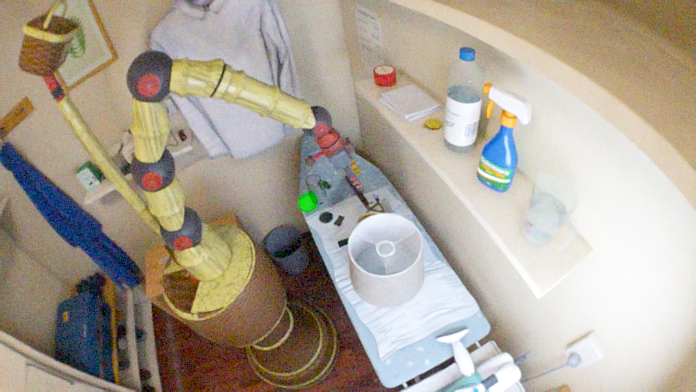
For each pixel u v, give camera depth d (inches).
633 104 5.51
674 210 10.40
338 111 63.59
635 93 5.81
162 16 37.22
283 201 75.11
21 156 37.11
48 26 14.74
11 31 23.07
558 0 11.86
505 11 10.25
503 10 10.34
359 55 50.38
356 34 47.32
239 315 34.76
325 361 59.57
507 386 25.05
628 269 15.16
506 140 20.59
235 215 65.72
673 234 10.68
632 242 14.47
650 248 12.83
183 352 69.09
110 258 57.52
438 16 11.84
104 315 53.61
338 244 44.03
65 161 43.61
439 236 49.89
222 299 33.57
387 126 52.77
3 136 31.92
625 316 15.74
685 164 4.03
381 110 34.13
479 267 39.74
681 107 5.17
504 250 21.08
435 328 34.12
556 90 17.52
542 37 8.32
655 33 8.03
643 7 7.93
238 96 23.81
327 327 63.93
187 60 20.65
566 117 17.64
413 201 55.46
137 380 54.21
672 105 5.28
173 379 63.95
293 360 56.44
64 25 16.63
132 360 57.76
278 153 64.98
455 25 11.14
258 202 72.11
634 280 14.62
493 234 21.93
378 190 49.64
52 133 38.91
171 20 32.83
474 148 27.71
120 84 41.01
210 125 46.48
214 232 35.78
